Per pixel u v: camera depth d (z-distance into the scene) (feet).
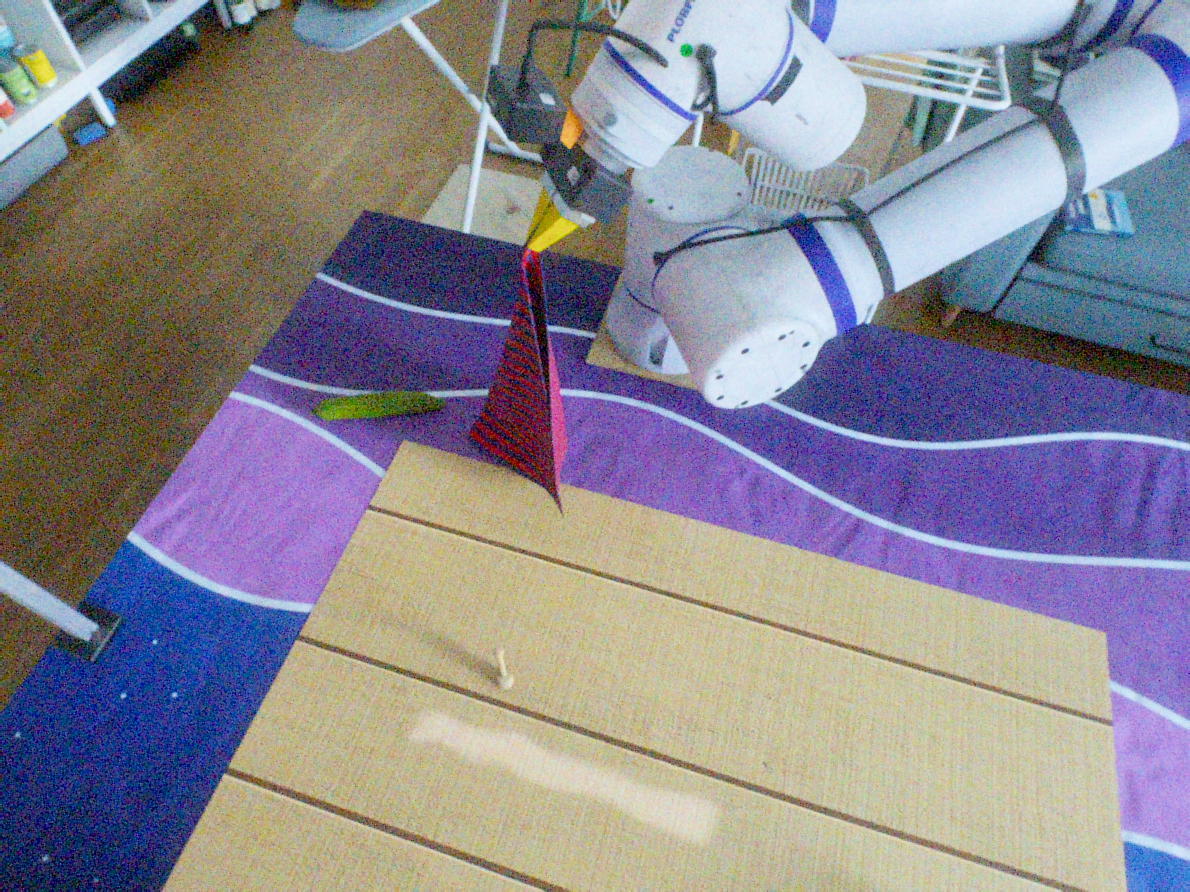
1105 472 3.539
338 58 9.587
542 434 3.080
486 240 4.361
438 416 3.659
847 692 2.947
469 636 3.048
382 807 2.694
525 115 1.917
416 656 3.000
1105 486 3.496
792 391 3.779
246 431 3.592
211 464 3.487
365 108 8.994
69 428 6.366
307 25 4.563
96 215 7.861
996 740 2.856
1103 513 3.416
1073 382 3.840
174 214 7.889
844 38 2.556
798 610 3.132
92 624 2.978
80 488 6.045
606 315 4.004
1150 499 3.461
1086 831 2.687
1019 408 3.742
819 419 3.685
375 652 3.006
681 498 3.425
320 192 8.123
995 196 2.734
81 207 7.927
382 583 3.170
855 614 3.126
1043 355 6.991
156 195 8.053
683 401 3.733
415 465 3.497
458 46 9.789
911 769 2.793
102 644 2.972
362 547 3.261
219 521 3.323
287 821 2.665
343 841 2.633
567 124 2.058
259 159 8.422
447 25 10.074
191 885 2.552
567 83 9.355
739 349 2.808
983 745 2.845
